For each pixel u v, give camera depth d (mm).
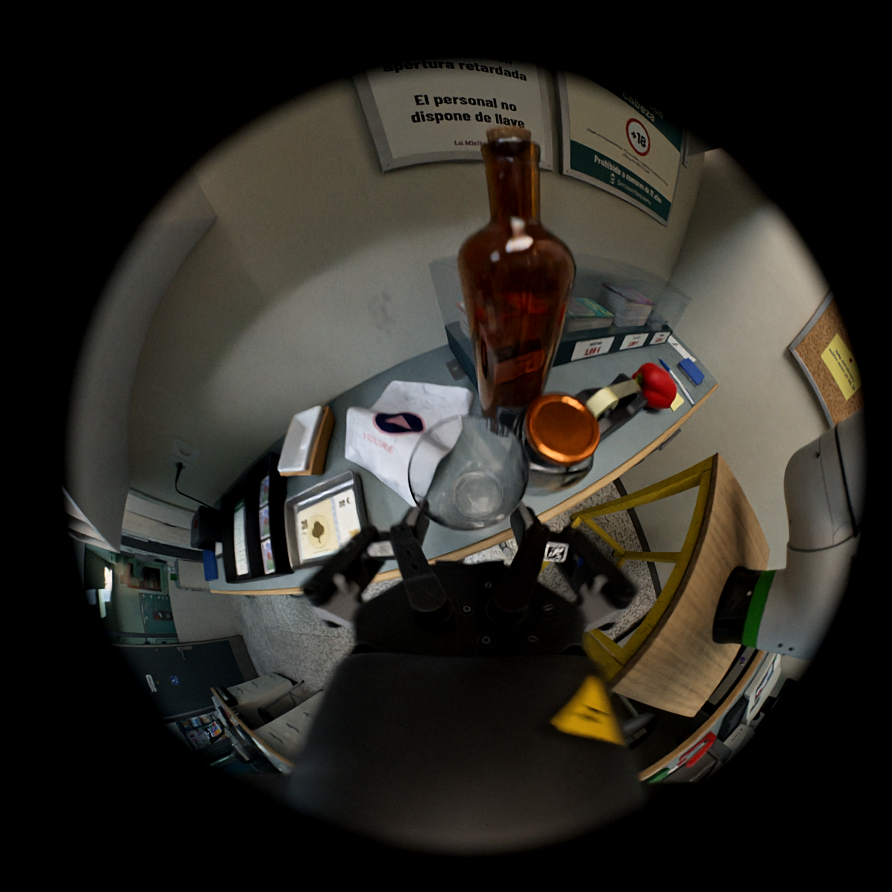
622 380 204
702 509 159
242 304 88
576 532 92
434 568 74
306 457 227
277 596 942
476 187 82
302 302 151
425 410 276
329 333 218
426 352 335
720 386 221
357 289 181
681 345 293
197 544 146
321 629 838
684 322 252
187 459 145
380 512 231
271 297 113
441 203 100
